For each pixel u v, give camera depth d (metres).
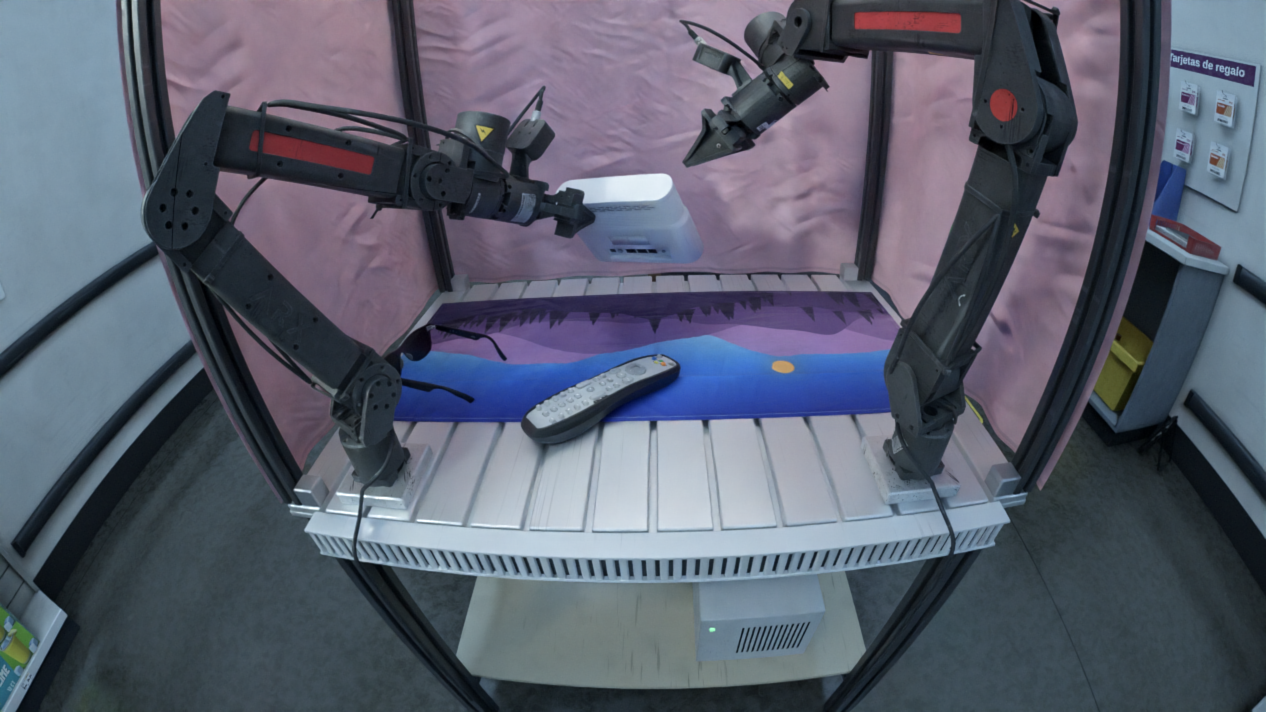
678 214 0.617
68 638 0.726
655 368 0.623
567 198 0.558
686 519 0.458
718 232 0.906
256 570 1.241
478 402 0.630
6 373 0.770
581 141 0.822
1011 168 0.257
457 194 0.458
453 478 0.514
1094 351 0.326
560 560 0.437
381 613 0.621
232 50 0.334
